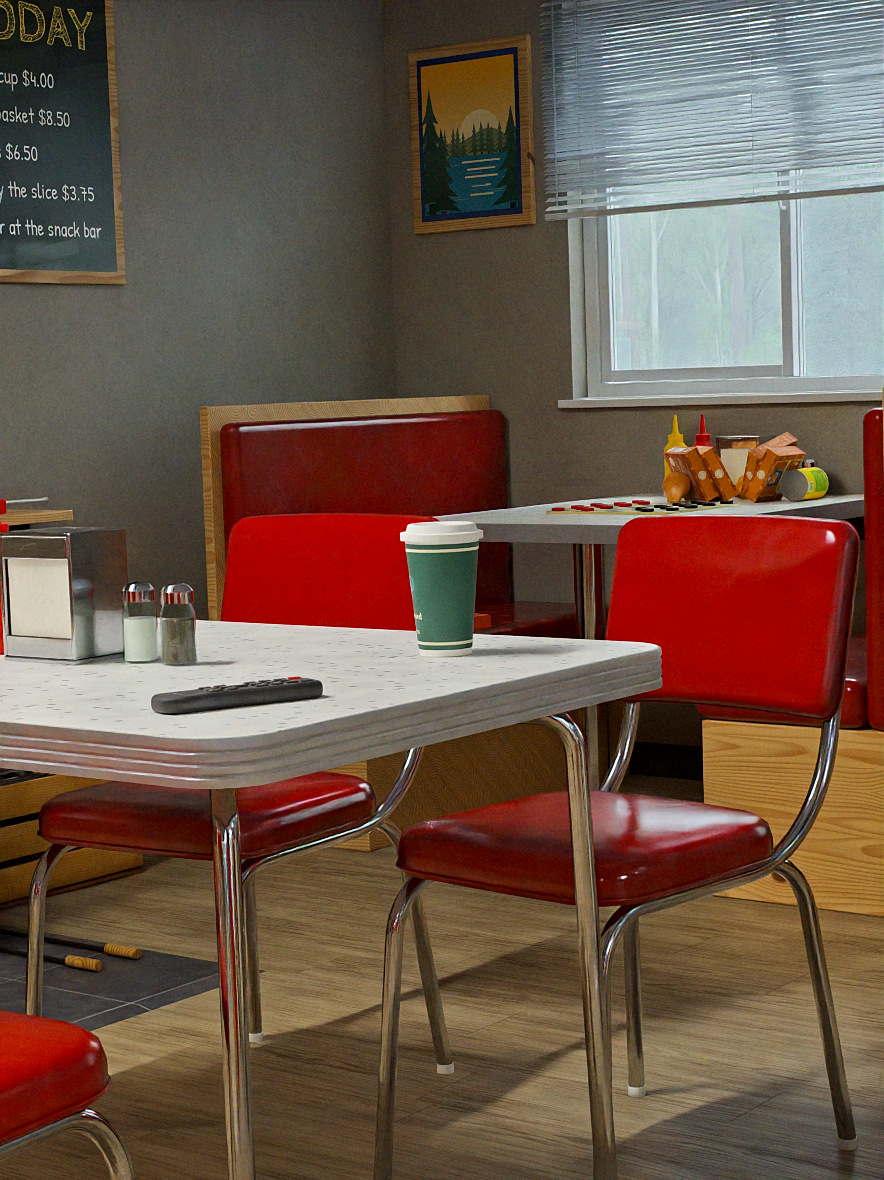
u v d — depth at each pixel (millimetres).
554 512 5105
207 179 5697
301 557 3487
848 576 2966
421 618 2497
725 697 3067
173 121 5592
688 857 2746
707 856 2771
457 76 6078
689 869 2744
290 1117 3254
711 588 3099
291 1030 3696
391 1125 2922
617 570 3220
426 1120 3220
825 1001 3011
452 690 2222
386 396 6303
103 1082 2003
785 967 3982
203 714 2116
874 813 4310
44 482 5285
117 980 4026
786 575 3014
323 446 5474
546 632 5594
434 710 2181
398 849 2899
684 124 5614
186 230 5641
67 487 5344
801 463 5586
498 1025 3684
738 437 5522
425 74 6142
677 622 3131
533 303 6026
